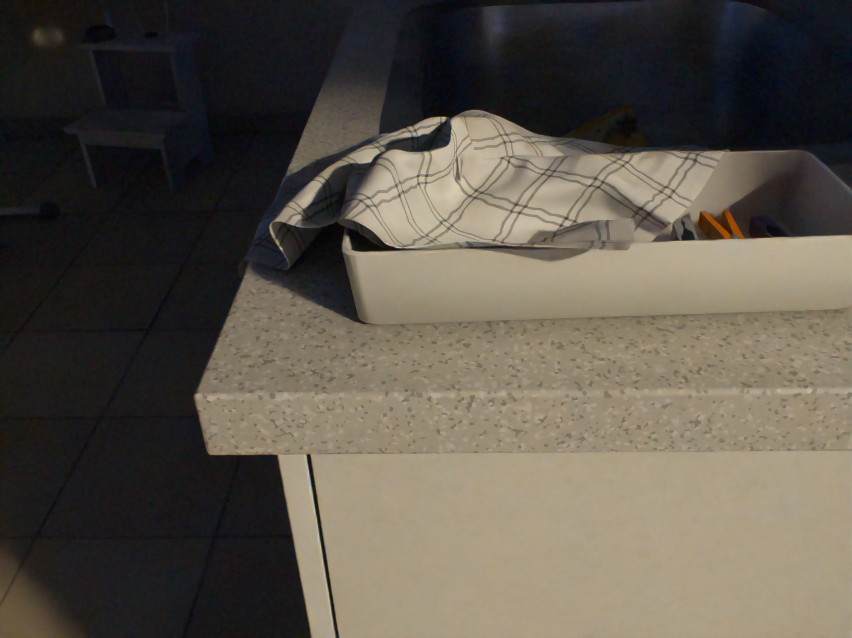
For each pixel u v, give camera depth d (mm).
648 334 396
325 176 461
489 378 372
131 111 2713
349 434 379
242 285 447
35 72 3007
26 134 3135
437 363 382
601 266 386
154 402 1787
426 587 471
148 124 2605
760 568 454
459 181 465
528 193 442
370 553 455
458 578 465
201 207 2593
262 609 1334
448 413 370
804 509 427
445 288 393
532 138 522
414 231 419
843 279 393
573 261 384
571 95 994
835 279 393
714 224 457
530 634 493
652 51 966
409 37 844
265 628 1304
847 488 417
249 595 1358
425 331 404
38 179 2821
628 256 383
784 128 844
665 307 403
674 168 455
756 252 382
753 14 906
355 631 496
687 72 973
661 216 430
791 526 434
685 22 947
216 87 3021
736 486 419
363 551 455
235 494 1550
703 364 375
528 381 369
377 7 964
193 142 2761
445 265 385
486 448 381
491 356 385
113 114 2695
